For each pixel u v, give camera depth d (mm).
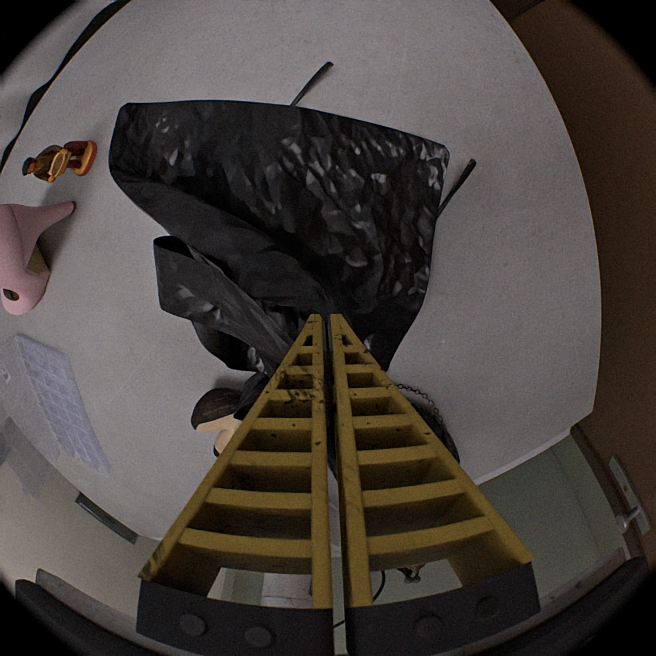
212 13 132
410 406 68
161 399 331
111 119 177
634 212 193
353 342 92
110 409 351
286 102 185
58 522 541
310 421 65
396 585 767
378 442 67
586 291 248
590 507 516
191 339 288
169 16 125
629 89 83
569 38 105
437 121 187
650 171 129
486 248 236
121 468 432
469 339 281
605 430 422
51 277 254
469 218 225
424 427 62
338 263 214
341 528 57
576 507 609
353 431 62
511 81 156
